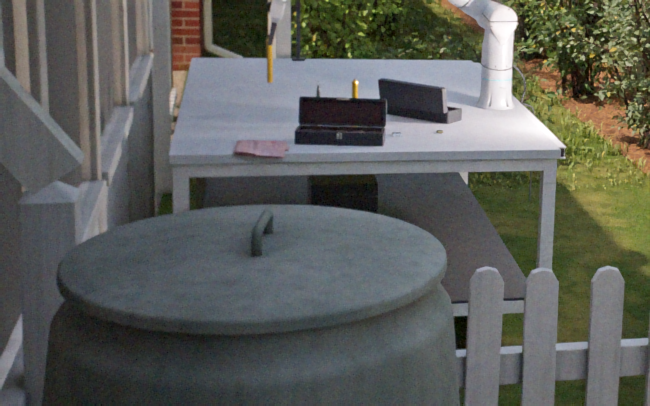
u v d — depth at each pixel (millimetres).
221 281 1619
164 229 1824
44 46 2632
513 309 4531
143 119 5457
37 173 1636
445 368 1741
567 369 2607
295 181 5925
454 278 4694
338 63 5935
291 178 5974
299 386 1545
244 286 1607
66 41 3319
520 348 2589
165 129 6396
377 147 4324
